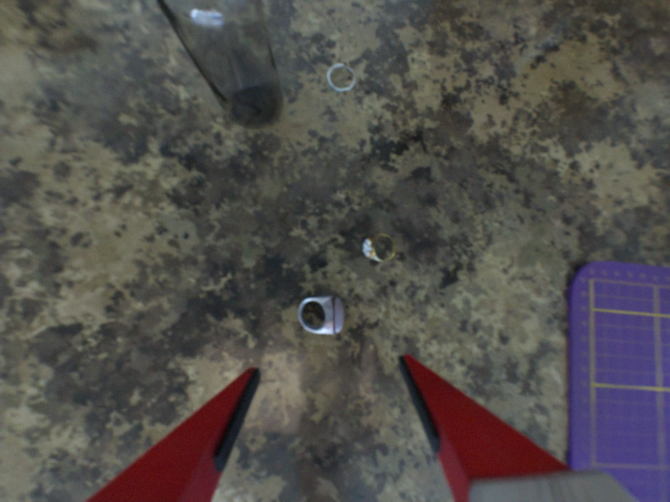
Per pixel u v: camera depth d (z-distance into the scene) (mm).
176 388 129
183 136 141
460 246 149
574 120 163
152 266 133
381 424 135
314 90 150
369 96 153
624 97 168
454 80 159
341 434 133
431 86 157
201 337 132
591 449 141
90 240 132
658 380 148
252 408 131
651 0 178
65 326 127
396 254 145
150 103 141
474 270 148
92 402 125
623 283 152
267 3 153
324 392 134
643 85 170
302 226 142
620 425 144
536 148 159
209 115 143
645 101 169
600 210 159
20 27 139
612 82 168
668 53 175
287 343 135
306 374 135
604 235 157
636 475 142
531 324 148
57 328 127
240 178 141
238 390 76
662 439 145
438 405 63
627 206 161
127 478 51
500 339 145
